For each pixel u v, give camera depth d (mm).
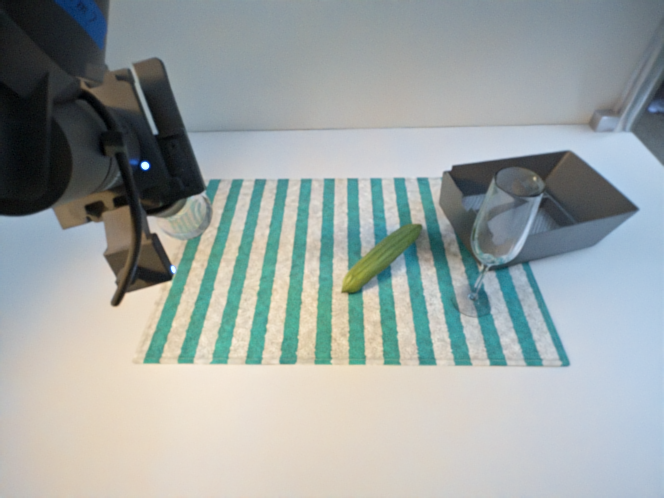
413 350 527
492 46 777
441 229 678
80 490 430
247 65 807
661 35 747
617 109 858
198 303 587
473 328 547
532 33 760
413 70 812
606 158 809
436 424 467
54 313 587
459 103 864
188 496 423
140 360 527
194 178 306
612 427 460
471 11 732
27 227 714
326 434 462
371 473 434
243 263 637
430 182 765
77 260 657
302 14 738
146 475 438
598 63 800
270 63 804
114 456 452
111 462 448
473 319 556
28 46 154
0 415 487
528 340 532
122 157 216
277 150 859
